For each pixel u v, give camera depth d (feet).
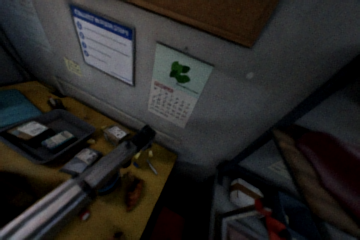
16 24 2.683
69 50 2.491
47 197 0.931
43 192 1.799
